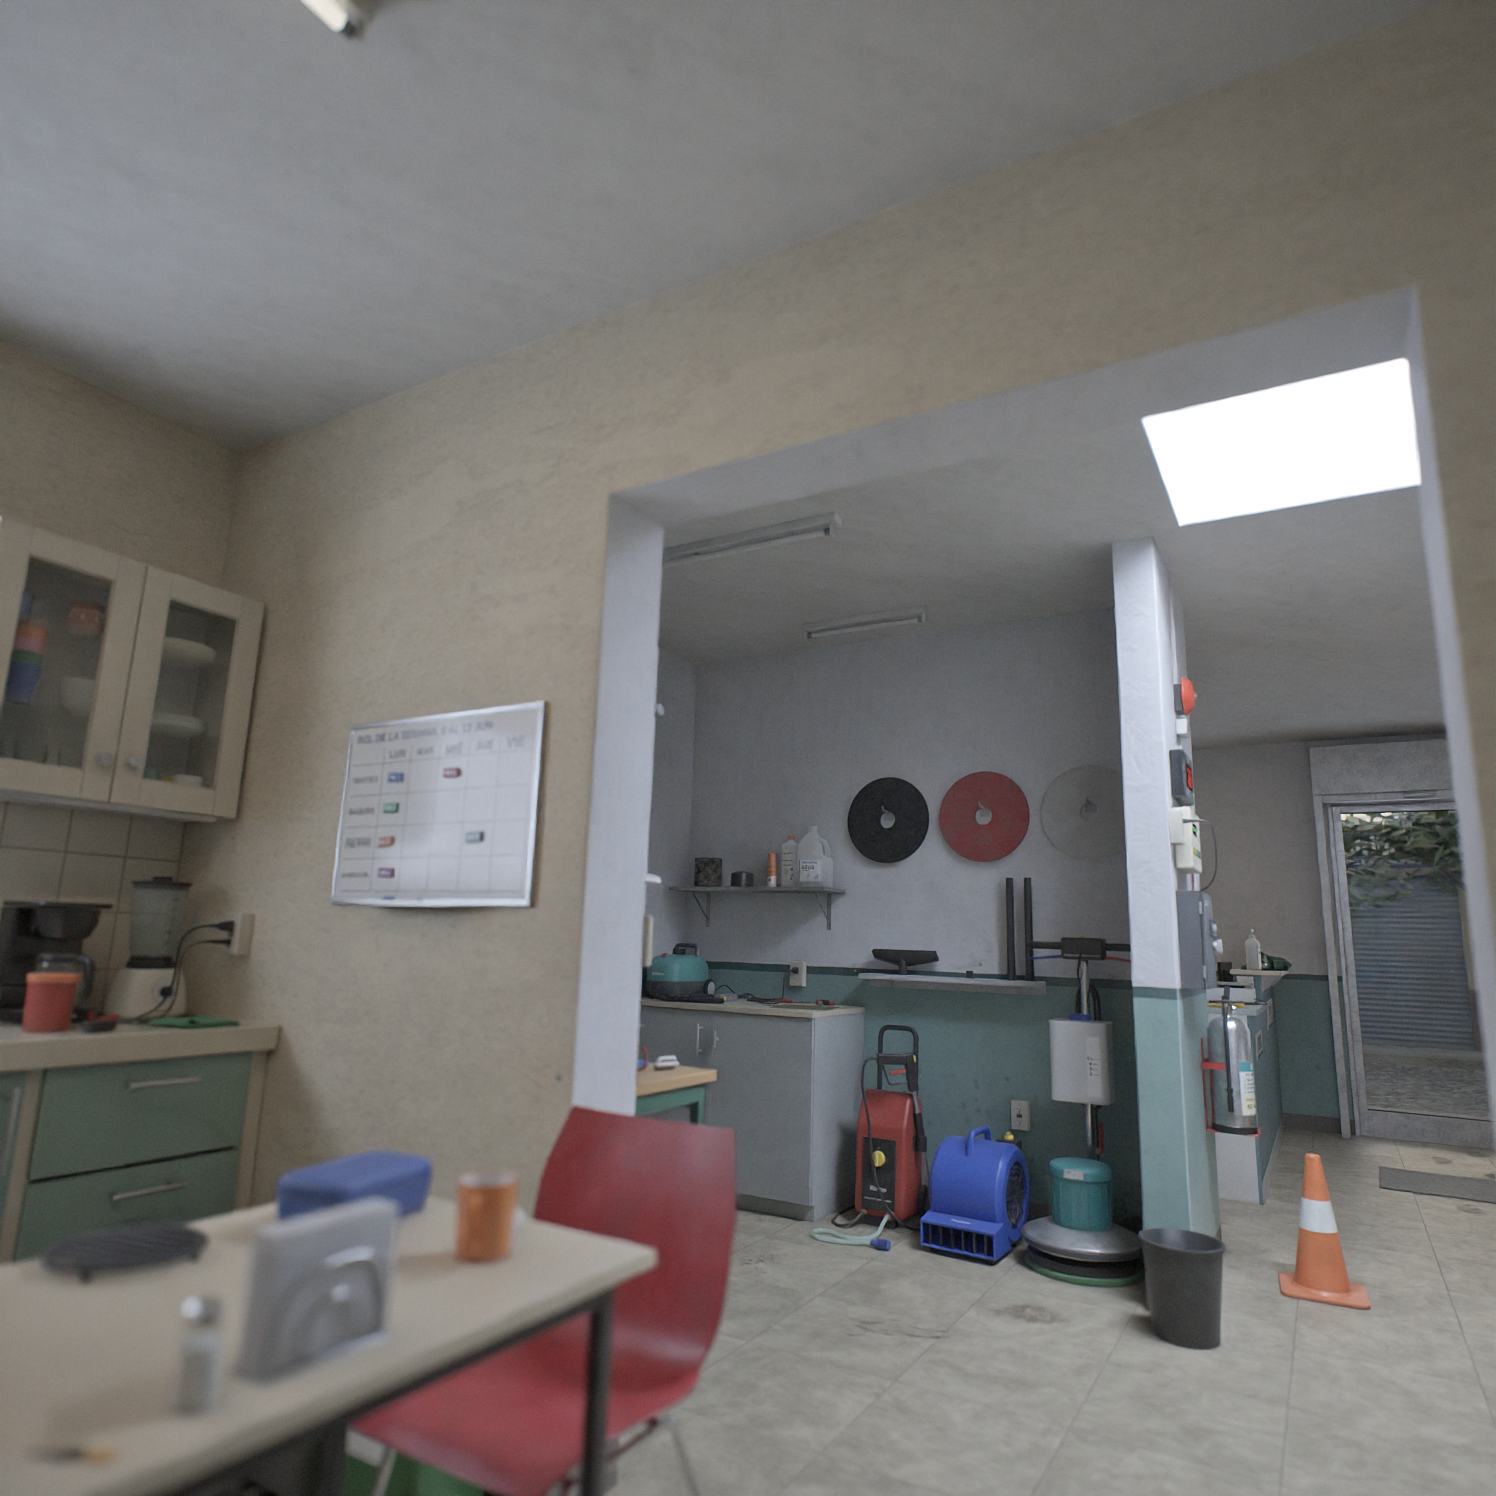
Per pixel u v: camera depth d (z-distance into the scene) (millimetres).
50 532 2723
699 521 3657
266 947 2674
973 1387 2602
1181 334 1699
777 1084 4235
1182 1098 3263
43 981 2236
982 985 4408
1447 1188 5023
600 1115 1903
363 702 2658
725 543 3765
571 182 2025
